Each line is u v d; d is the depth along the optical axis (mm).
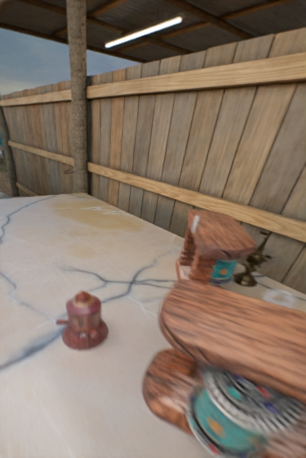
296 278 850
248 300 236
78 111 1455
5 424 251
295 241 815
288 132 731
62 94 1652
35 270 527
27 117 2408
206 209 1063
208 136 944
